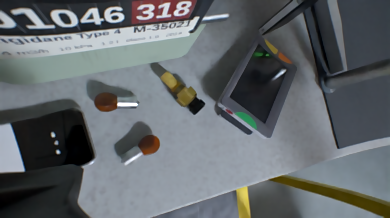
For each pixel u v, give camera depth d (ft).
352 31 1.353
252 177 0.944
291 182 2.528
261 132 0.880
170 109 0.867
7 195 0.312
